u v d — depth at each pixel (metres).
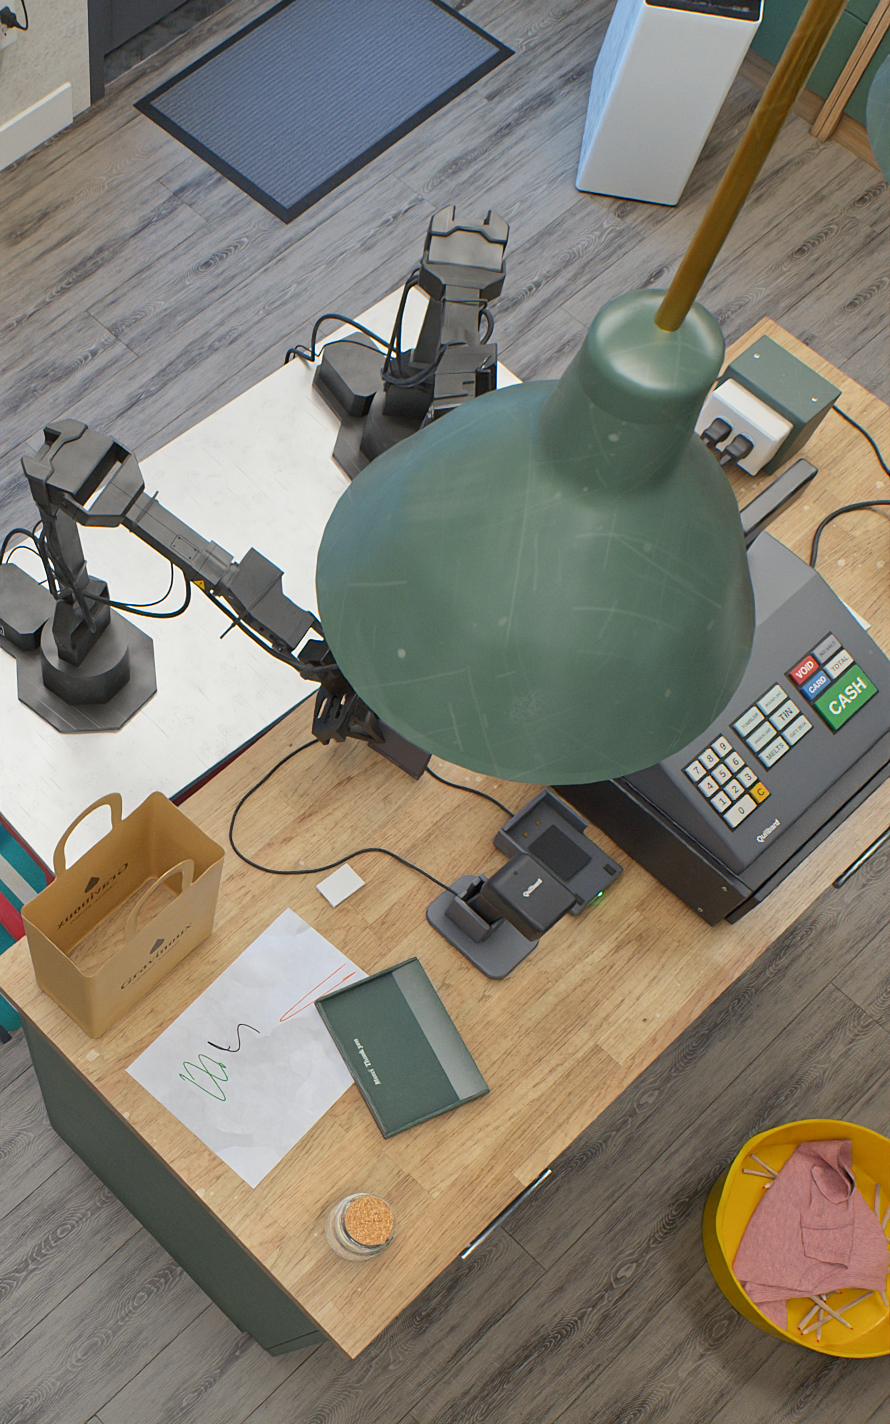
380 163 3.207
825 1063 2.504
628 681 0.651
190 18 3.352
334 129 3.232
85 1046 1.558
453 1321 2.354
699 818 1.494
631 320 0.549
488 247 1.566
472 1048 1.558
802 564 1.550
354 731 1.619
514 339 3.041
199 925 1.530
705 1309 2.362
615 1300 2.367
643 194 3.143
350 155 3.205
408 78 3.284
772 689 1.516
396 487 0.679
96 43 3.131
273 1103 1.537
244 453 2.003
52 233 3.137
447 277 1.538
